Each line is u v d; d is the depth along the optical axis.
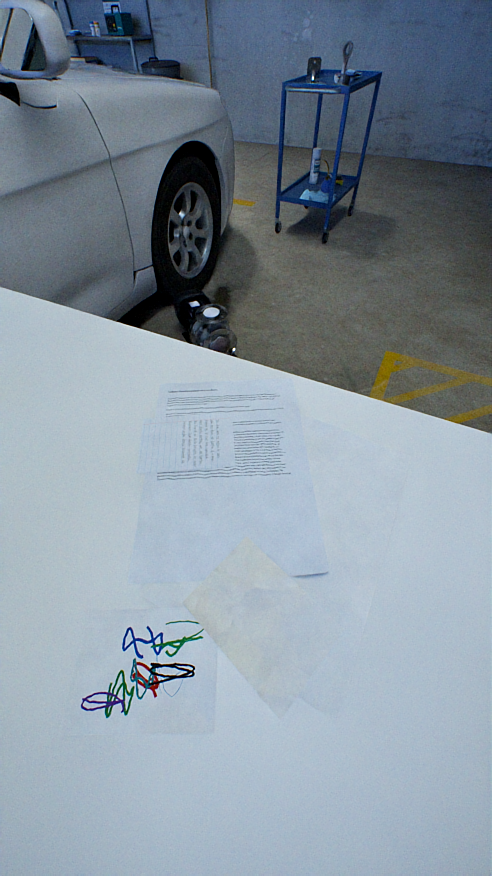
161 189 1.522
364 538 0.365
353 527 0.372
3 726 0.274
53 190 1.082
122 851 0.233
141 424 0.470
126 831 0.238
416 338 1.774
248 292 2.084
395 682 0.288
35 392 0.513
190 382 0.520
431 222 2.689
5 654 0.305
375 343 1.753
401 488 0.401
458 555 0.352
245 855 0.231
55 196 1.094
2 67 0.889
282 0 3.355
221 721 0.274
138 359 0.557
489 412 1.449
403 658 0.298
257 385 0.513
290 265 2.288
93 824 0.241
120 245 1.409
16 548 0.365
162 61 3.773
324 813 0.242
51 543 0.368
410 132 3.627
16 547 0.365
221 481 0.410
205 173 1.740
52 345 0.584
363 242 2.487
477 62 3.099
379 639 0.307
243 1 3.478
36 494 0.405
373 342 1.759
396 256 2.343
